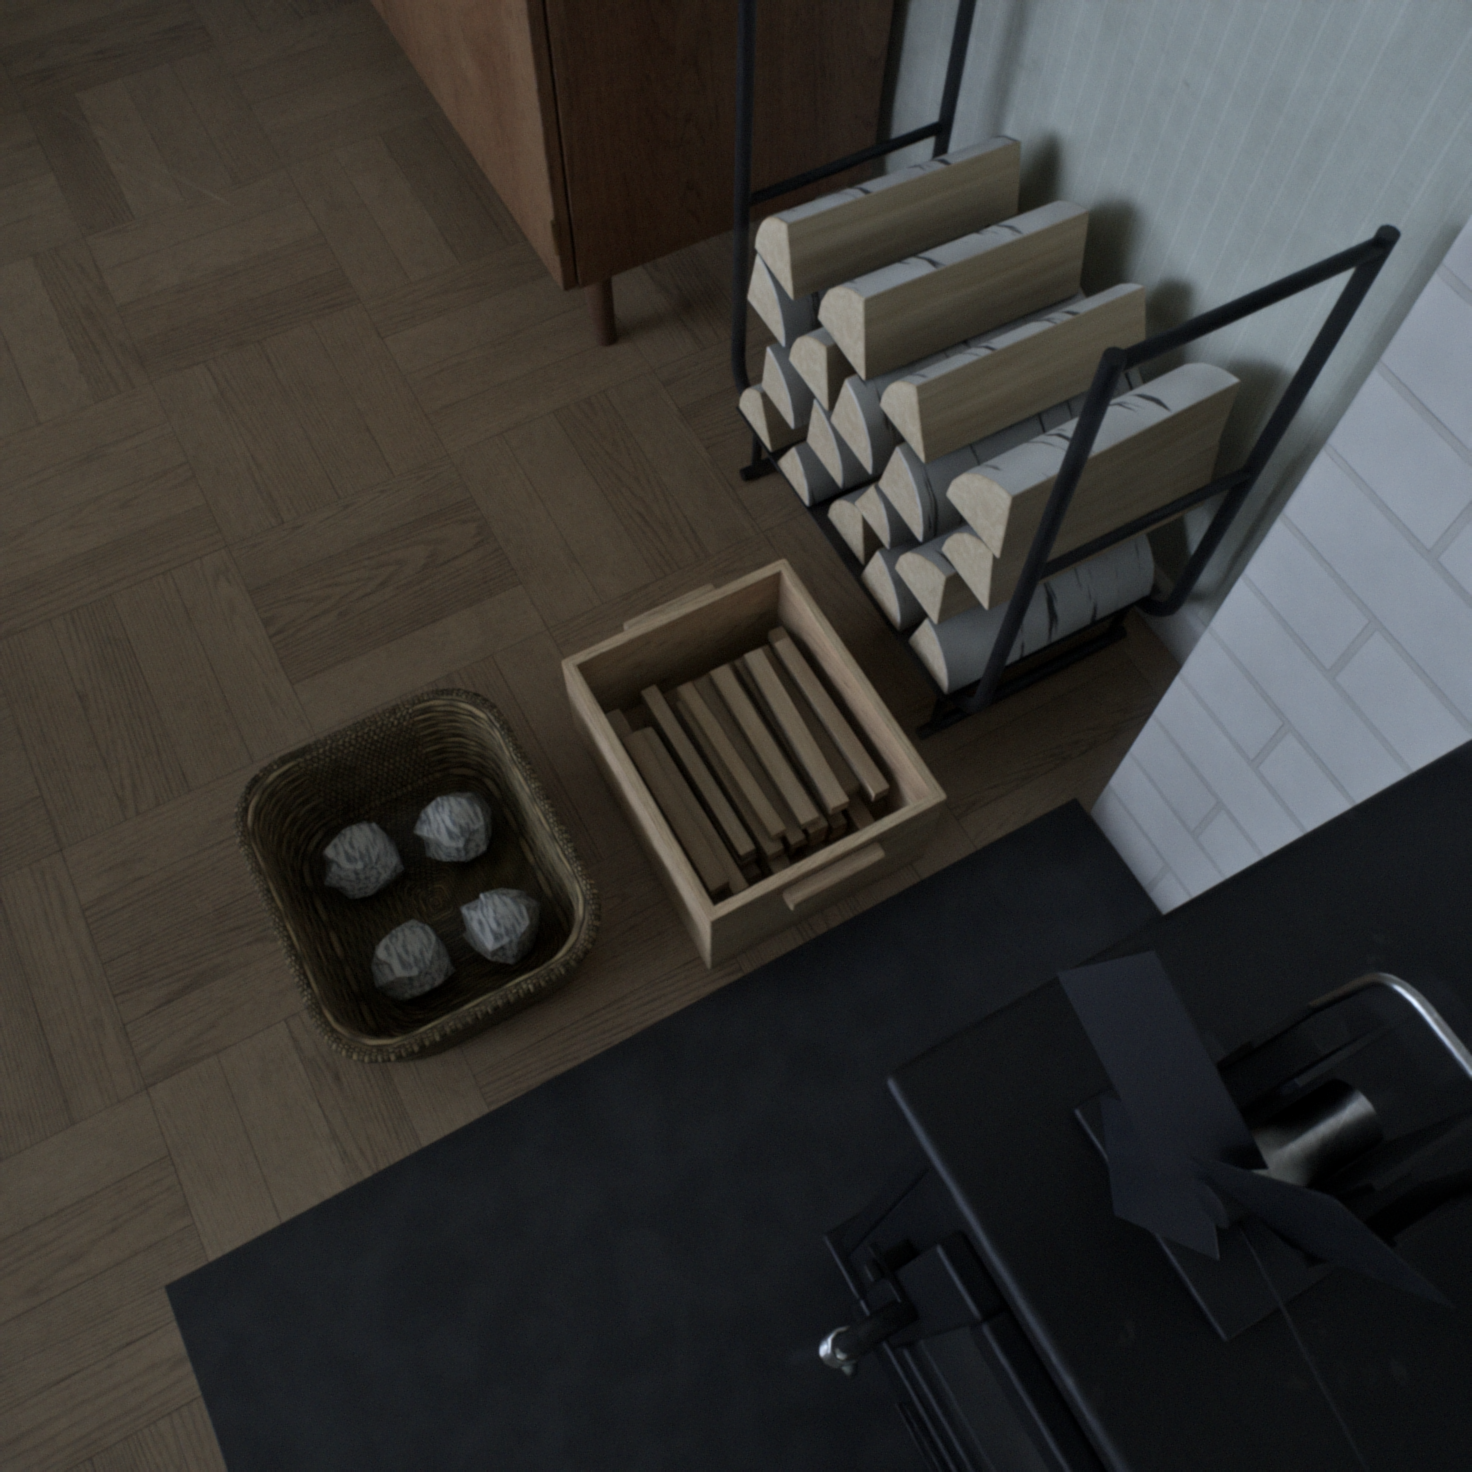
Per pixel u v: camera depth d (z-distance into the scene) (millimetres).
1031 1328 519
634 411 1624
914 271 1160
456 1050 1279
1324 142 1006
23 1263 1190
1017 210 1302
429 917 1329
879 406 1217
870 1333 765
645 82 1313
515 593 1507
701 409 1627
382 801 1383
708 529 1549
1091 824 1389
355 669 1461
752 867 1317
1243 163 1087
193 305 1689
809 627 1348
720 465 1590
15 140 1816
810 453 1393
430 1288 1183
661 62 1303
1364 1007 573
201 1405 1142
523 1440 1132
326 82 1875
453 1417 1139
